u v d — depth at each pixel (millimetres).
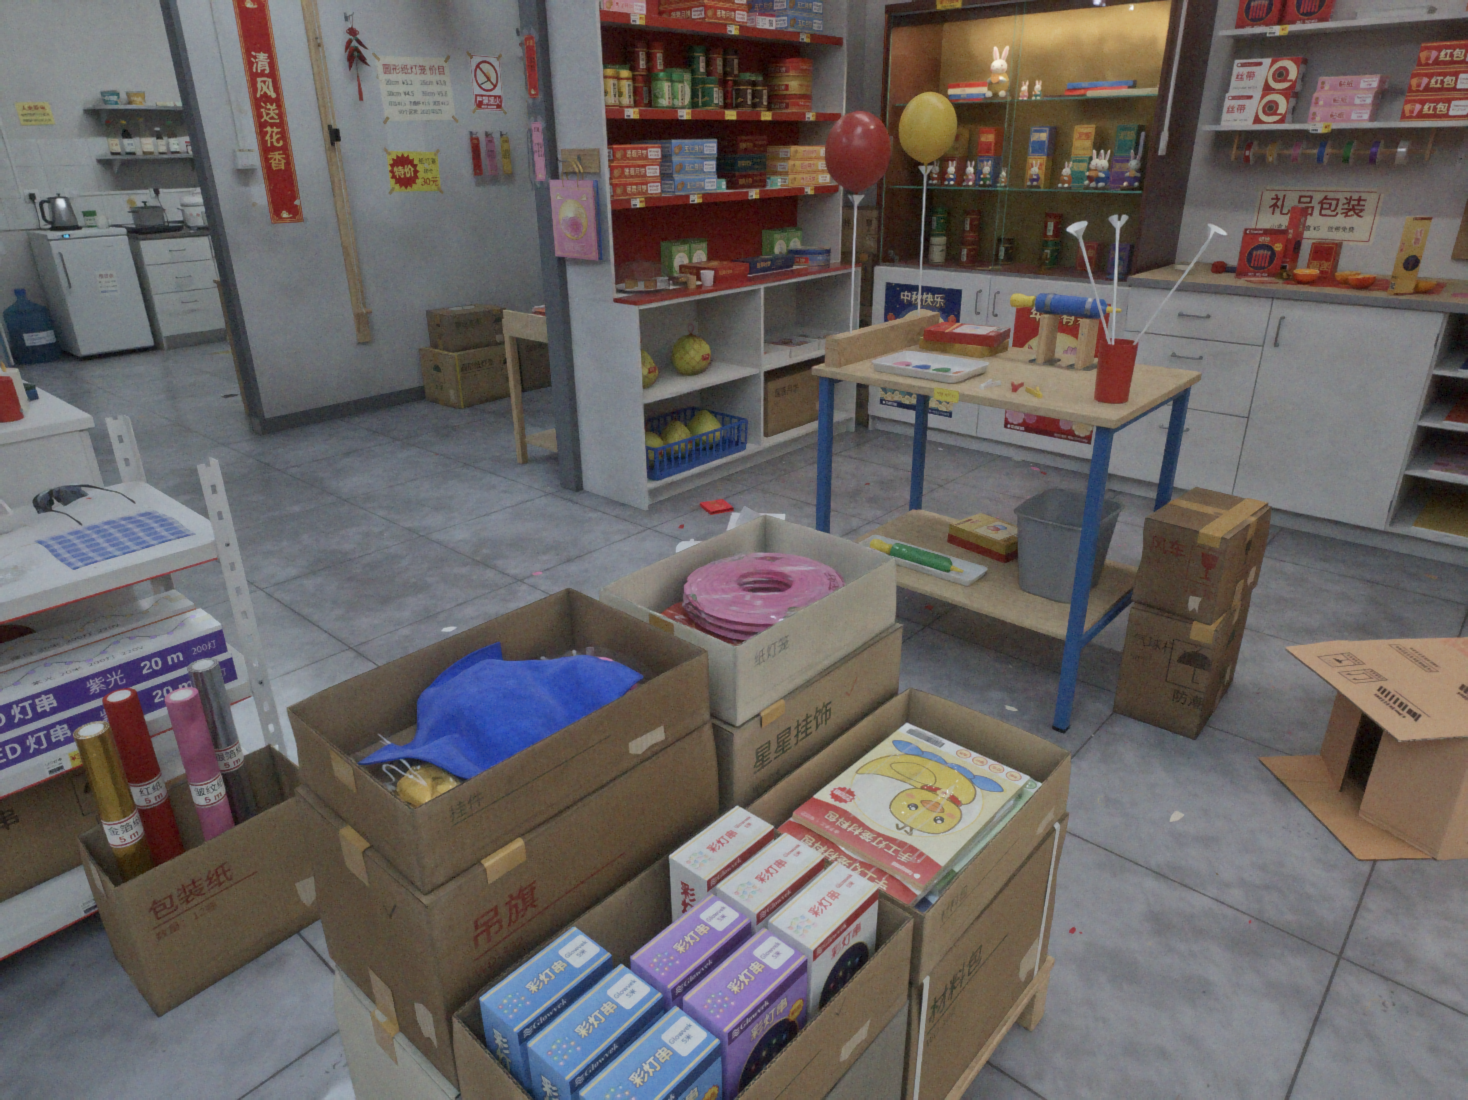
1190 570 2169
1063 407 2060
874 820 1276
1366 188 3462
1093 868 1877
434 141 5075
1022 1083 1452
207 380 5927
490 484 4045
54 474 1926
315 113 4588
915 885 1172
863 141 2243
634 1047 860
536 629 1277
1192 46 3515
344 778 963
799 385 4378
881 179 4272
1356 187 3485
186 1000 1610
